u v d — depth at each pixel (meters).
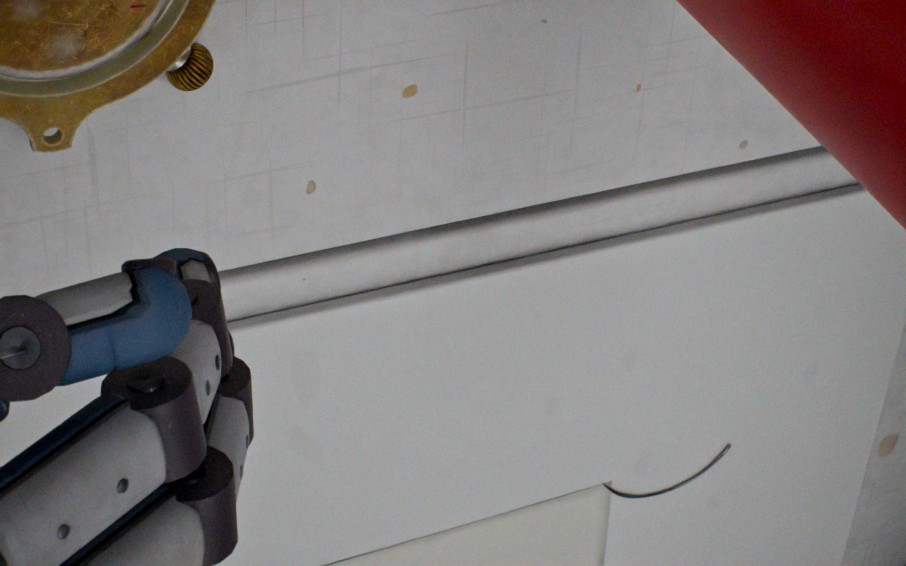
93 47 0.405
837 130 0.324
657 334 0.554
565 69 0.485
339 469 0.534
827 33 0.322
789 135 0.534
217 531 0.264
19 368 0.234
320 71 0.454
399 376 0.521
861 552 0.684
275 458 0.521
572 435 0.566
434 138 0.482
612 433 0.573
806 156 0.545
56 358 0.236
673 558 0.627
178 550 0.256
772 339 0.578
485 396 0.540
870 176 0.319
